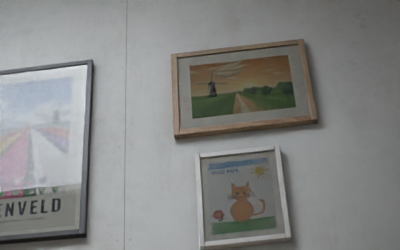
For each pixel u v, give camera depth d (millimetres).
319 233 2085
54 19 2732
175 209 2195
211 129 2319
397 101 2312
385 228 2064
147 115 2413
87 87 2486
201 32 2594
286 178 2205
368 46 2458
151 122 2394
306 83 2373
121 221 2195
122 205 2227
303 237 2085
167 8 2685
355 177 2174
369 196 2131
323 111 2329
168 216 2184
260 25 2577
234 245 2088
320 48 2481
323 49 2476
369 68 2404
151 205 2214
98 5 2743
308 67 2410
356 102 2332
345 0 2594
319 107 2340
